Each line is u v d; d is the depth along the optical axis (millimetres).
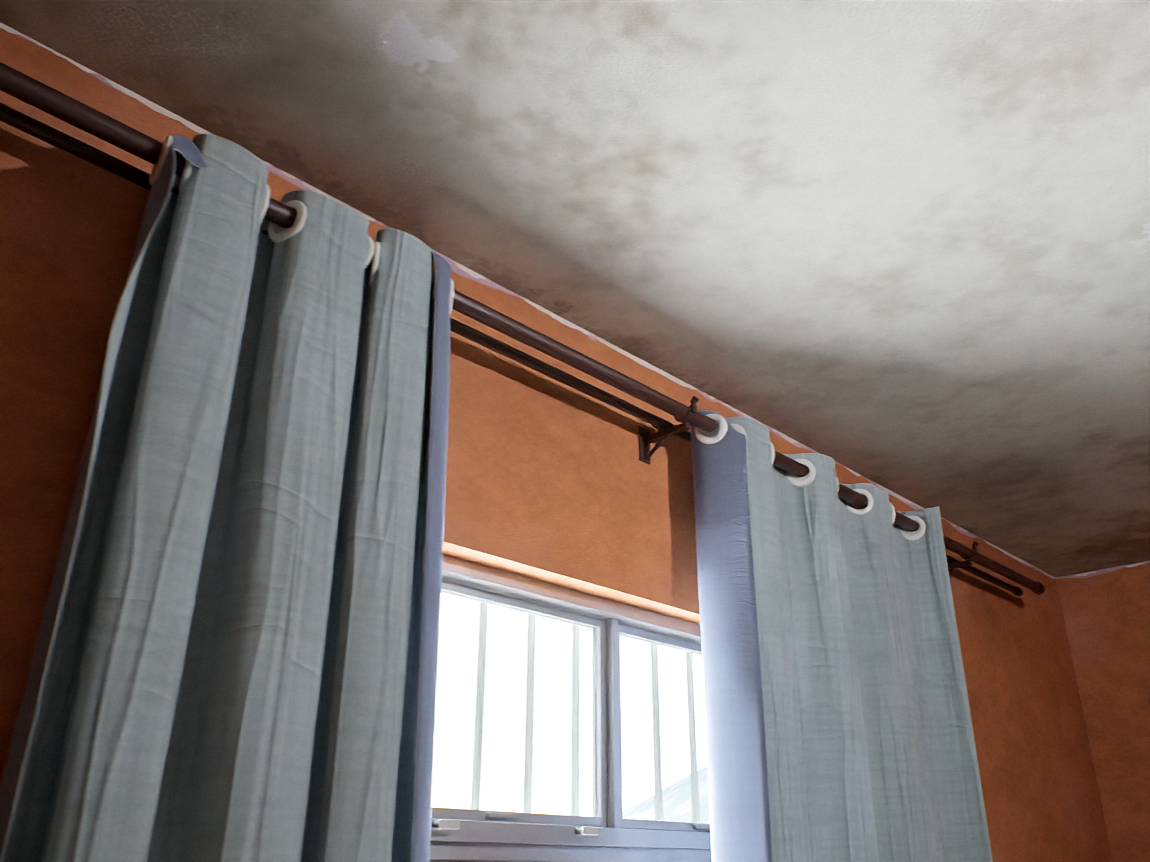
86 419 1131
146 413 1040
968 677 2651
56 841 865
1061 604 3353
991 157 1408
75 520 981
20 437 1074
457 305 1467
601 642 1772
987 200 1498
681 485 1944
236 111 1332
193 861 975
